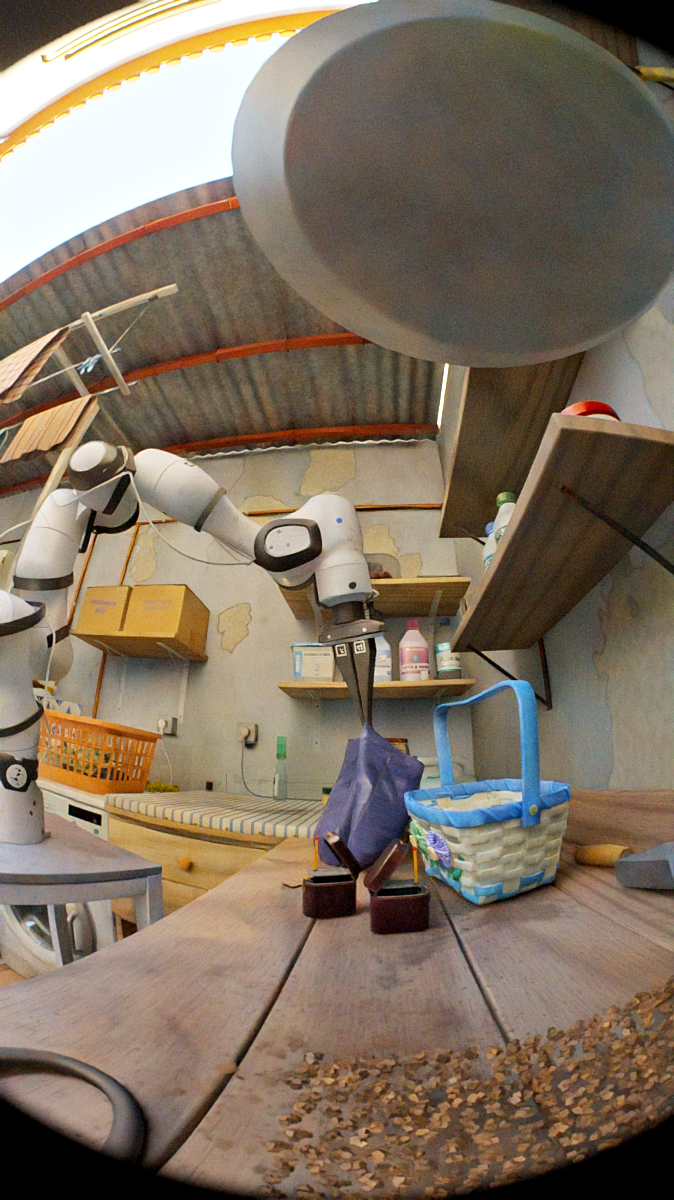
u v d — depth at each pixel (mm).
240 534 725
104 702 1457
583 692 548
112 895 359
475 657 1312
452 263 142
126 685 1488
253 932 228
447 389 1542
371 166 97
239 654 1523
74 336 1161
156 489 624
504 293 153
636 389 354
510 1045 54
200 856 685
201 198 745
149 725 1407
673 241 93
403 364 1505
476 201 109
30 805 393
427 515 1750
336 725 1376
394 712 1382
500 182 97
